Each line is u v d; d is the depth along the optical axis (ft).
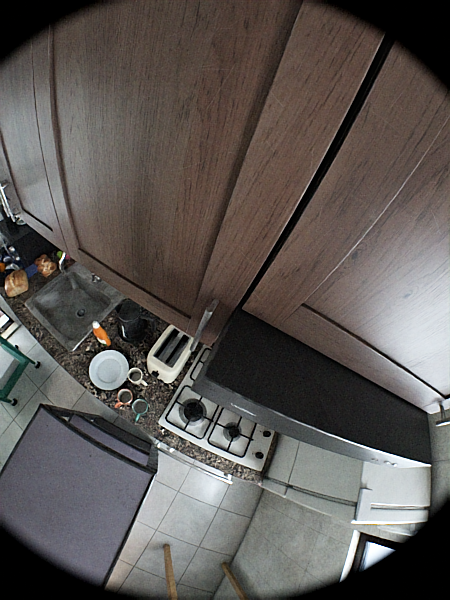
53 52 0.364
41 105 0.588
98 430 2.642
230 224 0.714
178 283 1.149
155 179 0.737
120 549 0.940
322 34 0.187
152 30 0.293
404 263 0.488
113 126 0.616
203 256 0.920
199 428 2.549
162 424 2.456
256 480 2.158
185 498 3.463
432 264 0.424
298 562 1.416
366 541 1.054
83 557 0.737
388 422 0.751
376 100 0.246
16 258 3.056
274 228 0.644
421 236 0.404
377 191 0.398
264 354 0.888
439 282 0.436
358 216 0.474
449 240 0.347
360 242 0.540
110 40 0.329
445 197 0.294
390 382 0.830
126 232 1.053
